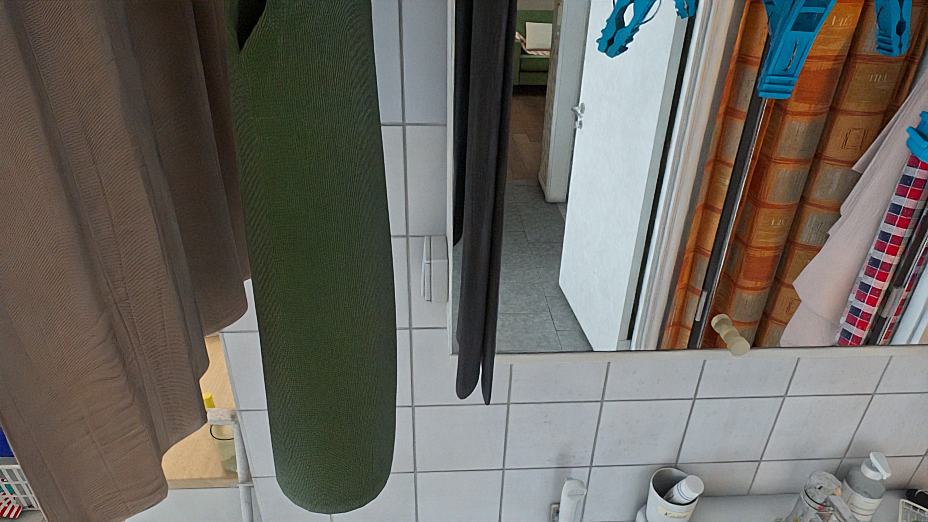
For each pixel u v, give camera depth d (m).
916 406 1.018
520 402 0.965
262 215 0.268
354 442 0.363
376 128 0.308
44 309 0.267
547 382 0.945
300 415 0.337
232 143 0.485
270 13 0.222
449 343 0.755
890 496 1.112
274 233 0.271
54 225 0.261
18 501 1.993
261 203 0.264
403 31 0.672
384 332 0.357
